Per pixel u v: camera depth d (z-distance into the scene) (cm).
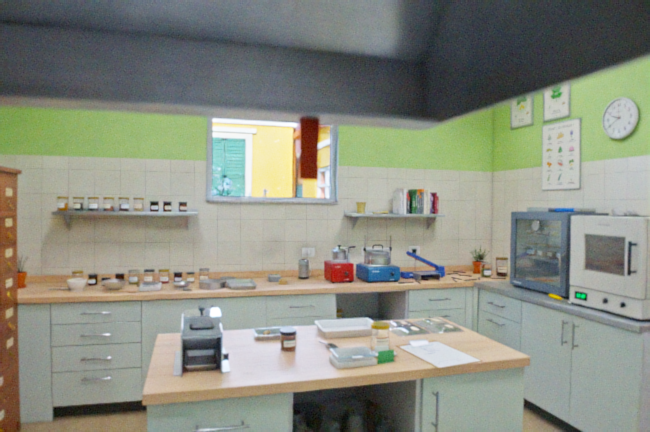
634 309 260.3
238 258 408.6
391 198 449.0
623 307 266.1
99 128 375.3
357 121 54.4
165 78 49.9
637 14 29.7
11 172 280.8
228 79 51.8
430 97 57.0
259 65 52.8
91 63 47.8
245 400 164.8
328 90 55.1
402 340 221.4
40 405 309.2
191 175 396.5
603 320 270.9
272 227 416.8
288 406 171.3
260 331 229.7
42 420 309.6
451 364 186.2
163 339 217.0
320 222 429.3
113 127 378.3
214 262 402.8
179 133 393.2
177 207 393.6
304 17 51.5
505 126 460.9
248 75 52.4
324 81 55.0
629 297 263.8
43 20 46.1
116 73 48.5
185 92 50.5
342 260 388.9
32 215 362.0
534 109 420.7
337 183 435.0
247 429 165.1
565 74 36.0
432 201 439.5
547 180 403.7
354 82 56.0
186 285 354.8
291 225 421.6
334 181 438.9
